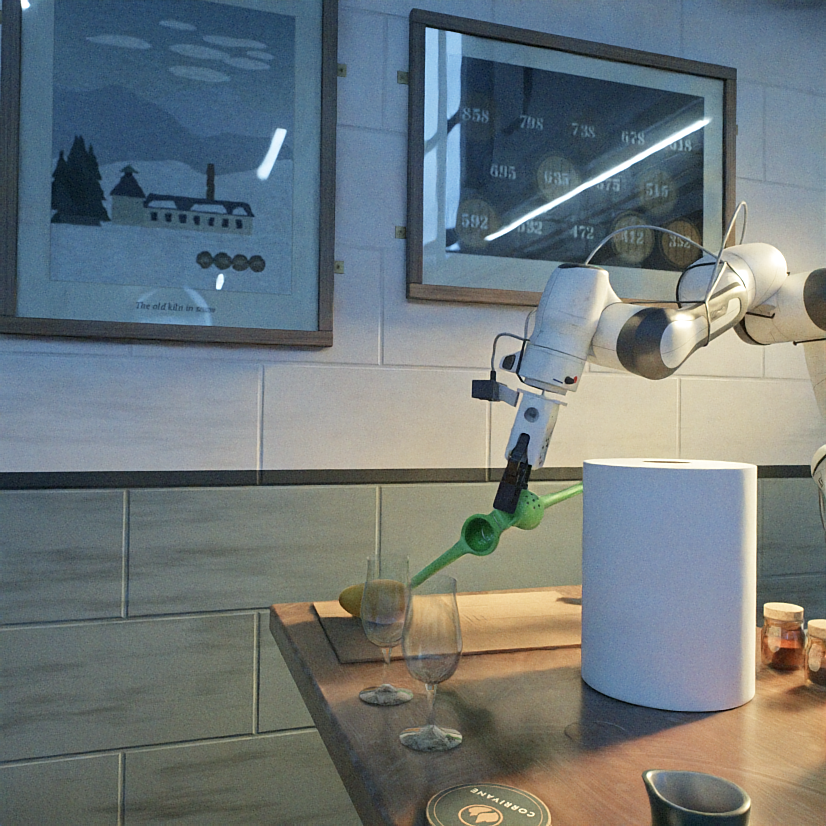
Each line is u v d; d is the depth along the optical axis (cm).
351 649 99.1
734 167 170.6
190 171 135.5
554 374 106.3
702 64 168.2
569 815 59.2
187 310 135.2
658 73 165.9
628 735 74.3
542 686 87.6
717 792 40.9
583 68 160.2
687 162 168.1
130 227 132.3
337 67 145.0
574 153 159.4
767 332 131.3
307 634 107.2
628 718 78.6
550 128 157.7
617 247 162.4
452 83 151.1
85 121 130.2
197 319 135.7
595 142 161.0
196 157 135.8
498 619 114.8
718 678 80.8
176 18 135.0
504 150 154.4
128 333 131.0
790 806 61.0
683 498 80.7
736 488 81.9
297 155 141.4
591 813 59.5
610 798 61.9
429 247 149.3
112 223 131.4
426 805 60.4
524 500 109.5
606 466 85.4
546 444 109.0
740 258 121.3
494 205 153.7
